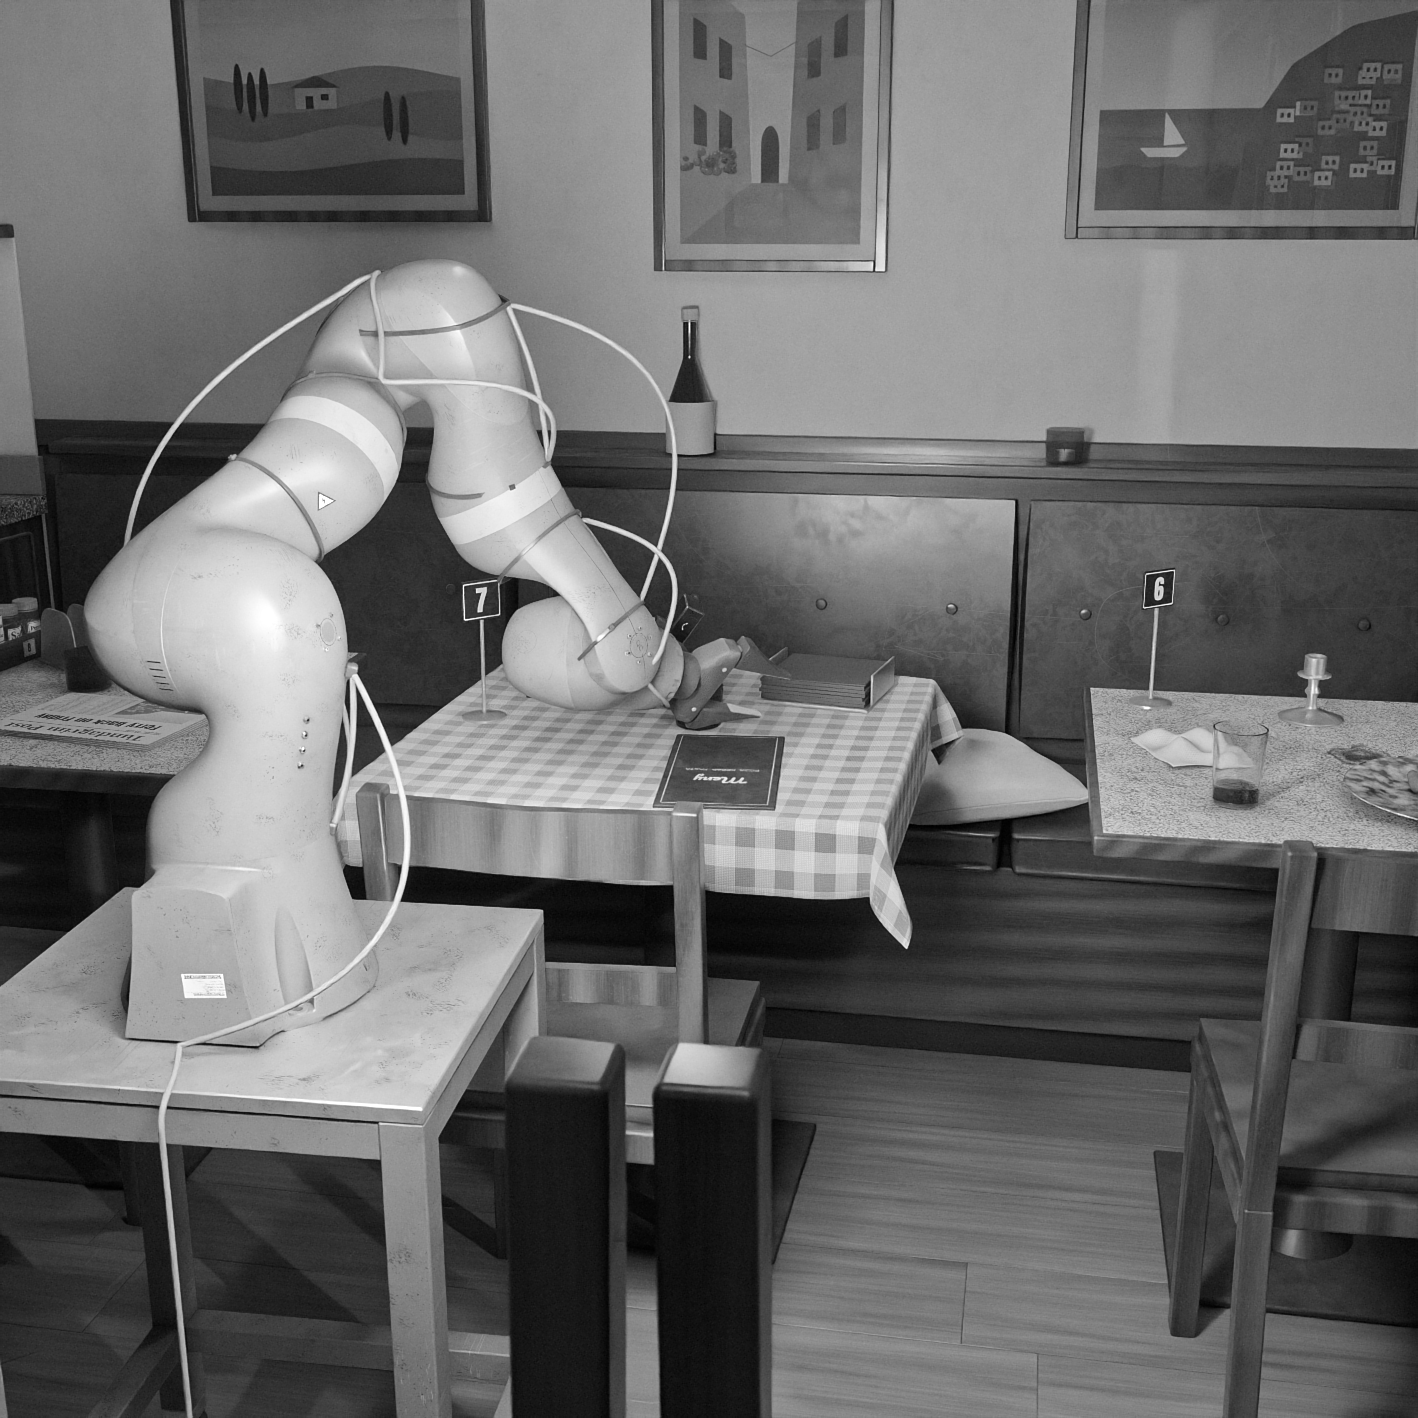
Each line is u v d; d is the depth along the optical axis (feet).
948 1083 9.898
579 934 10.353
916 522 10.464
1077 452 10.543
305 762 5.117
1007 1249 8.309
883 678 8.722
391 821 6.204
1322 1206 6.129
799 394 10.833
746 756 7.778
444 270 5.754
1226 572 10.174
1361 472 9.969
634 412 11.057
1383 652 10.097
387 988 5.463
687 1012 6.239
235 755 5.016
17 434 11.775
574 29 10.491
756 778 7.474
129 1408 6.217
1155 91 9.937
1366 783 7.316
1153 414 10.472
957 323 10.540
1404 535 9.964
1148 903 9.650
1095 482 10.340
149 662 4.984
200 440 11.436
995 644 10.503
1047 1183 8.875
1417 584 9.993
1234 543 10.140
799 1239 8.391
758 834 7.004
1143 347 10.379
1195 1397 7.268
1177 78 9.897
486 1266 8.178
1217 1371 7.431
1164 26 9.837
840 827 6.931
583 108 10.606
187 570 4.942
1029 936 9.831
